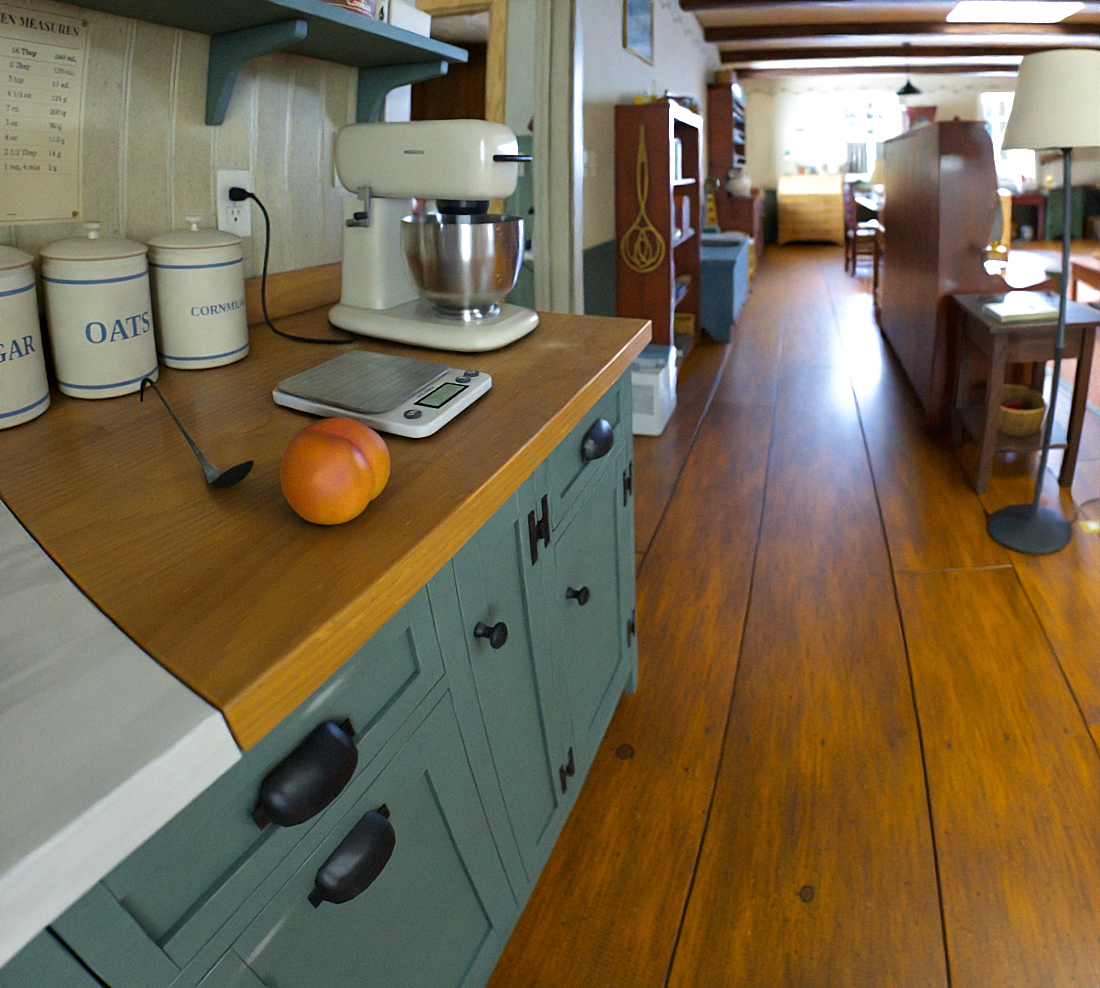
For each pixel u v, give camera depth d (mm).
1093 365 2593
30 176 468
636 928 371
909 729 747
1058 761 557
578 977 282
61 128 514
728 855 510
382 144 853
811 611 1176
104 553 227
